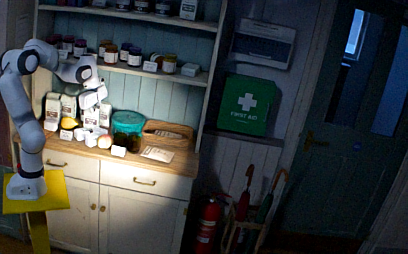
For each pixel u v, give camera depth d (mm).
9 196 1544
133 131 2018
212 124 2298
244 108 2091
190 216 2583
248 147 2300
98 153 1839
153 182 1896
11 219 2122
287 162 2362
